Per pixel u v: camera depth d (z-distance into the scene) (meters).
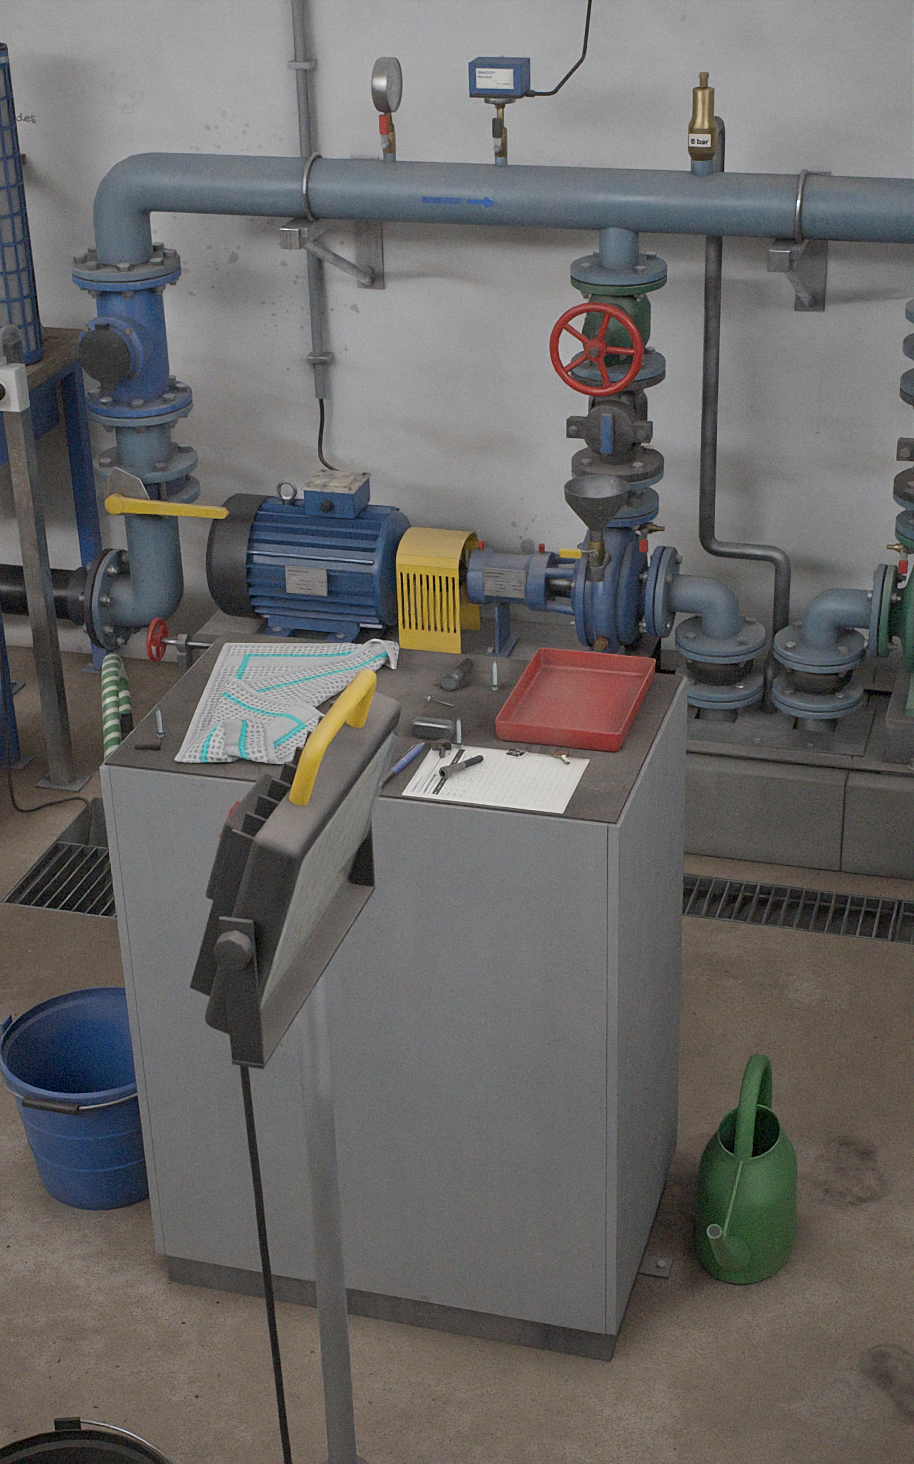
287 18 4.419
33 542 4.388
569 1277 2.998
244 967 1.450
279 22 4.428
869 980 3.900
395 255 4.583
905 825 4.152
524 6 4.274
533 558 4.364
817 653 4.235
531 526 4.777
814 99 4.197
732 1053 3.713
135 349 4.304
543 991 2.791
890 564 4.218
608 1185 2.905
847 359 4.408
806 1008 3.827
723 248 4.378
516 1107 2.889
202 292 4.748
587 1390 3.013
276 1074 2.982
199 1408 3.003
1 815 4.545
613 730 2.866
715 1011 3.827
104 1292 3.220
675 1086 3.314
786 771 4.196
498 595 4.386
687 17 4.195
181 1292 3.215
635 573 4.282
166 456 4.507
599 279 3.993
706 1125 3.537
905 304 4.325
